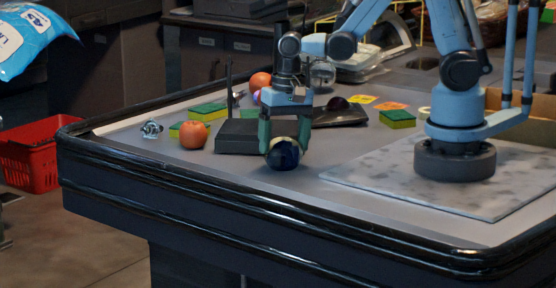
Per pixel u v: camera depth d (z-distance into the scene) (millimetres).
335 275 1871
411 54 3051
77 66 4820
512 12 2128
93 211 2351
